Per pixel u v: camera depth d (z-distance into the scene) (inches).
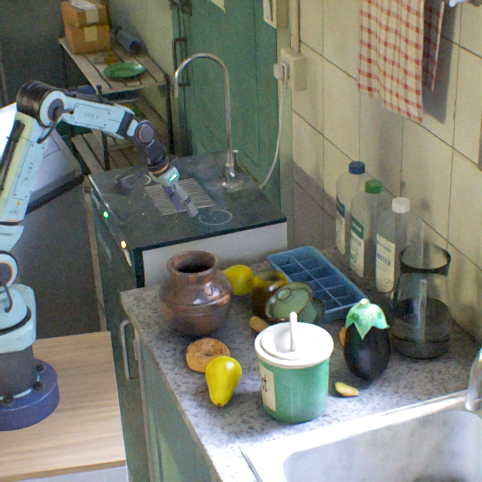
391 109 82.21
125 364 98.23
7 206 70.73
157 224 95.42
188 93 147.37
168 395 85.14
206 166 106.02
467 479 77.17
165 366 81.72
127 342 103.52
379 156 92.69
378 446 74.43
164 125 159.91
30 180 71.68
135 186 102.58
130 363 104.29
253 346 83.64
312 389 73.79
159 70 155.95
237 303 89.34
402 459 75.66
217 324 83.87
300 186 112.44
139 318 87.88
